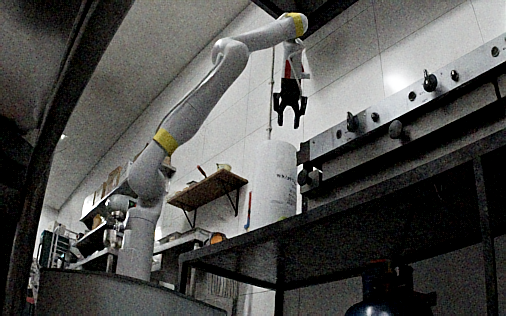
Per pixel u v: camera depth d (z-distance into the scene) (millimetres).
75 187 8186
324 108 2490
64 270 832
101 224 4507
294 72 1388
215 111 3681
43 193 586
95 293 759
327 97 2497
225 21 4033
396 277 1304
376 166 1233
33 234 553
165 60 4595
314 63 2709
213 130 3597
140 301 766
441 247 1532
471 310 1361
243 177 2983
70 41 688
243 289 2581
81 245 5455
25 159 951
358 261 1726
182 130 1130
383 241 1479
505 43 865
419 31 2025
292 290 2228
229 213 2987
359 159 1230
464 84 957
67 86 311
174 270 2740
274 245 1587
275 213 1631
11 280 504
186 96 1143
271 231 1439
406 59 2053
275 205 1645
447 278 1504
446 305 1464
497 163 926
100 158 6875
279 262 1802
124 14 244
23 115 1424
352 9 2547
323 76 2590
